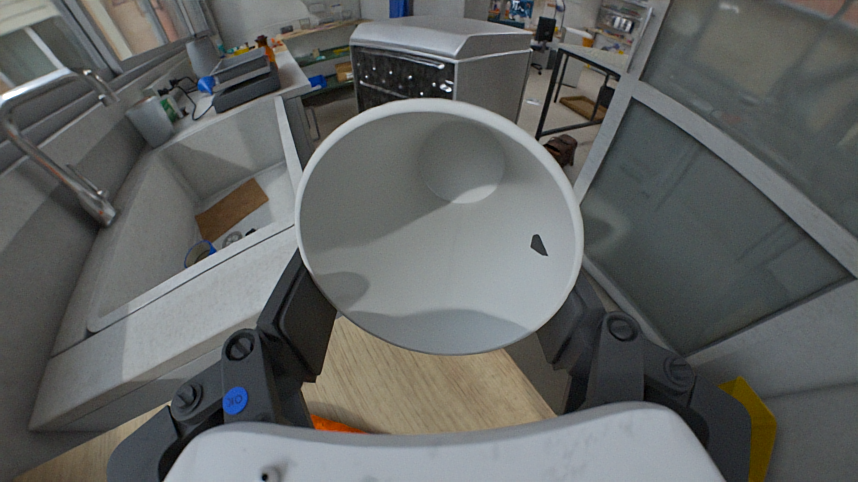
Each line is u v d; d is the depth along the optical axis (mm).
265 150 672
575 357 64
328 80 2579
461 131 145
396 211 128
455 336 91
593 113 2428
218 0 1355
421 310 101
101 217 260
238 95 545
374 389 200
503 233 122
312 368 69
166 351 181
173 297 221
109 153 326
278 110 522
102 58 355
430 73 900
